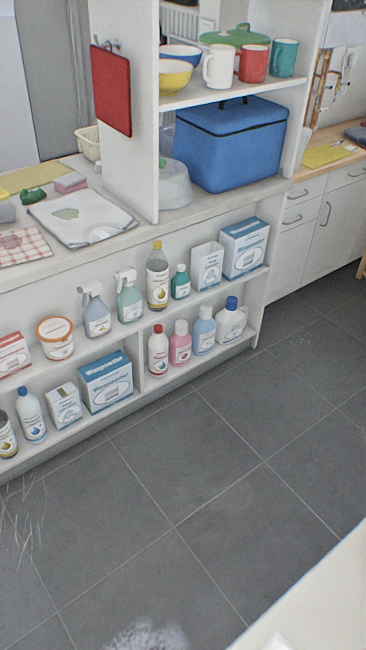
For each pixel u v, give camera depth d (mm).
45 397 1678
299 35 1431
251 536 1622
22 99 2106
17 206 1465
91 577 1500
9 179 1579
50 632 1381
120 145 1388
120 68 1170
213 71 1291
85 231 1357
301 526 1656
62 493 1709
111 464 1806
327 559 709
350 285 2735
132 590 1477
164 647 1366
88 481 1749
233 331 2117
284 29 1465
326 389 2135
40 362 1515
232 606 1456
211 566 1542
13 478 1739
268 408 2040
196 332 2008
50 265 1245
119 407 1873
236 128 1444
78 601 1447
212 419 1984
